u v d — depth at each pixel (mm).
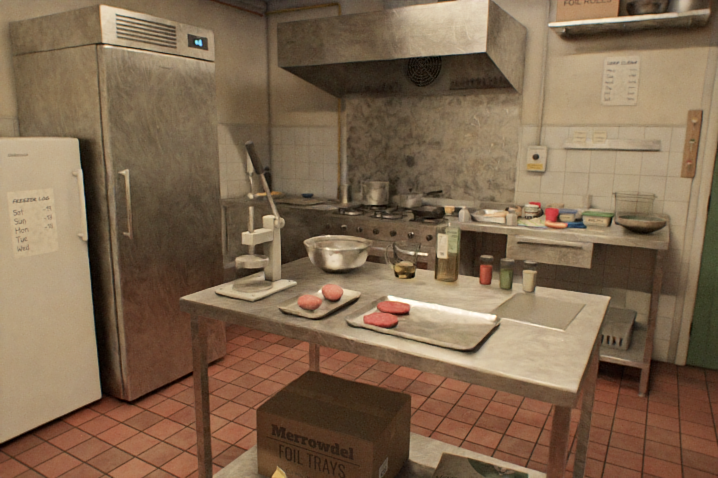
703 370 3293
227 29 4186
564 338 1393
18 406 2407
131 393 2762
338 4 4162
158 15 3617
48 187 2427
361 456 1710
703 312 3265
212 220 3126
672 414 2755
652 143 3250
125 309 2675
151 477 2212
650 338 2878
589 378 1776
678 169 3204
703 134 3115
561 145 3526
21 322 2382
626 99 3289
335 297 1653
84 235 2549
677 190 3225
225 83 4230
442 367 1257
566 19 3125
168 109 2770
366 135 4251
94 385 2746
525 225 3176
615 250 3462
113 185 2543
